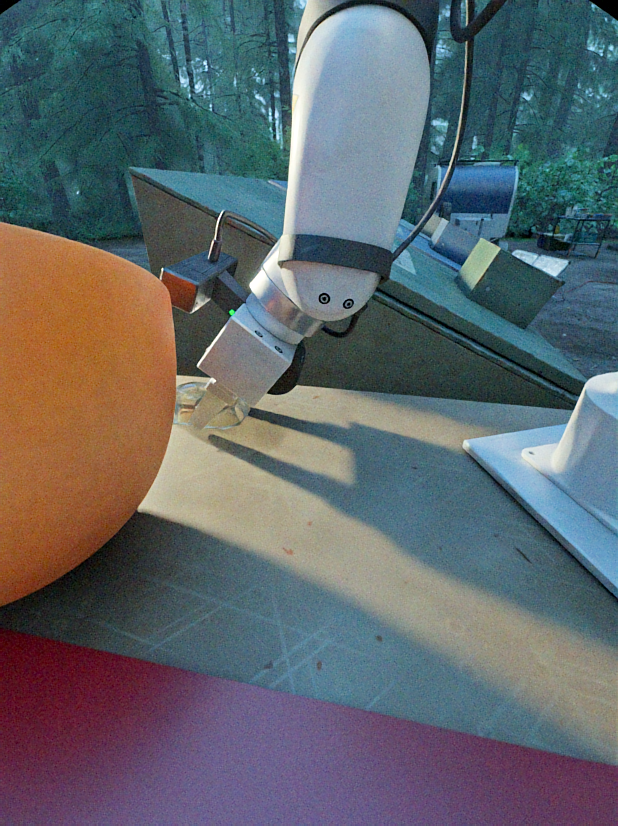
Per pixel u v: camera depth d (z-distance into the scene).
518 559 0.254
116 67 9.164
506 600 0.228
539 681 0.191
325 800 0.151
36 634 0.211
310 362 0.589
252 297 0.328
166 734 0.170
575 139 14.658
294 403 0.439
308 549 0.262
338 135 0.202
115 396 0.168
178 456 0.353
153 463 0.212
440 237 1.250
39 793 0.153
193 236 0.520
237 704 0.180
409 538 0.270
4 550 0.148
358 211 0.224
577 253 8.062
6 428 0.133
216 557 0.256
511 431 0.388
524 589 0.234
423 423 0.402
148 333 0.189
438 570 0.247
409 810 0.149
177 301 0.289
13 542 0.149
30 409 0.137
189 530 0.276
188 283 0.281
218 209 0.510
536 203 10.420
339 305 0.261
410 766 0.160
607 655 0.201
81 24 7.297
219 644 0.207
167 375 0.212
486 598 0.229
